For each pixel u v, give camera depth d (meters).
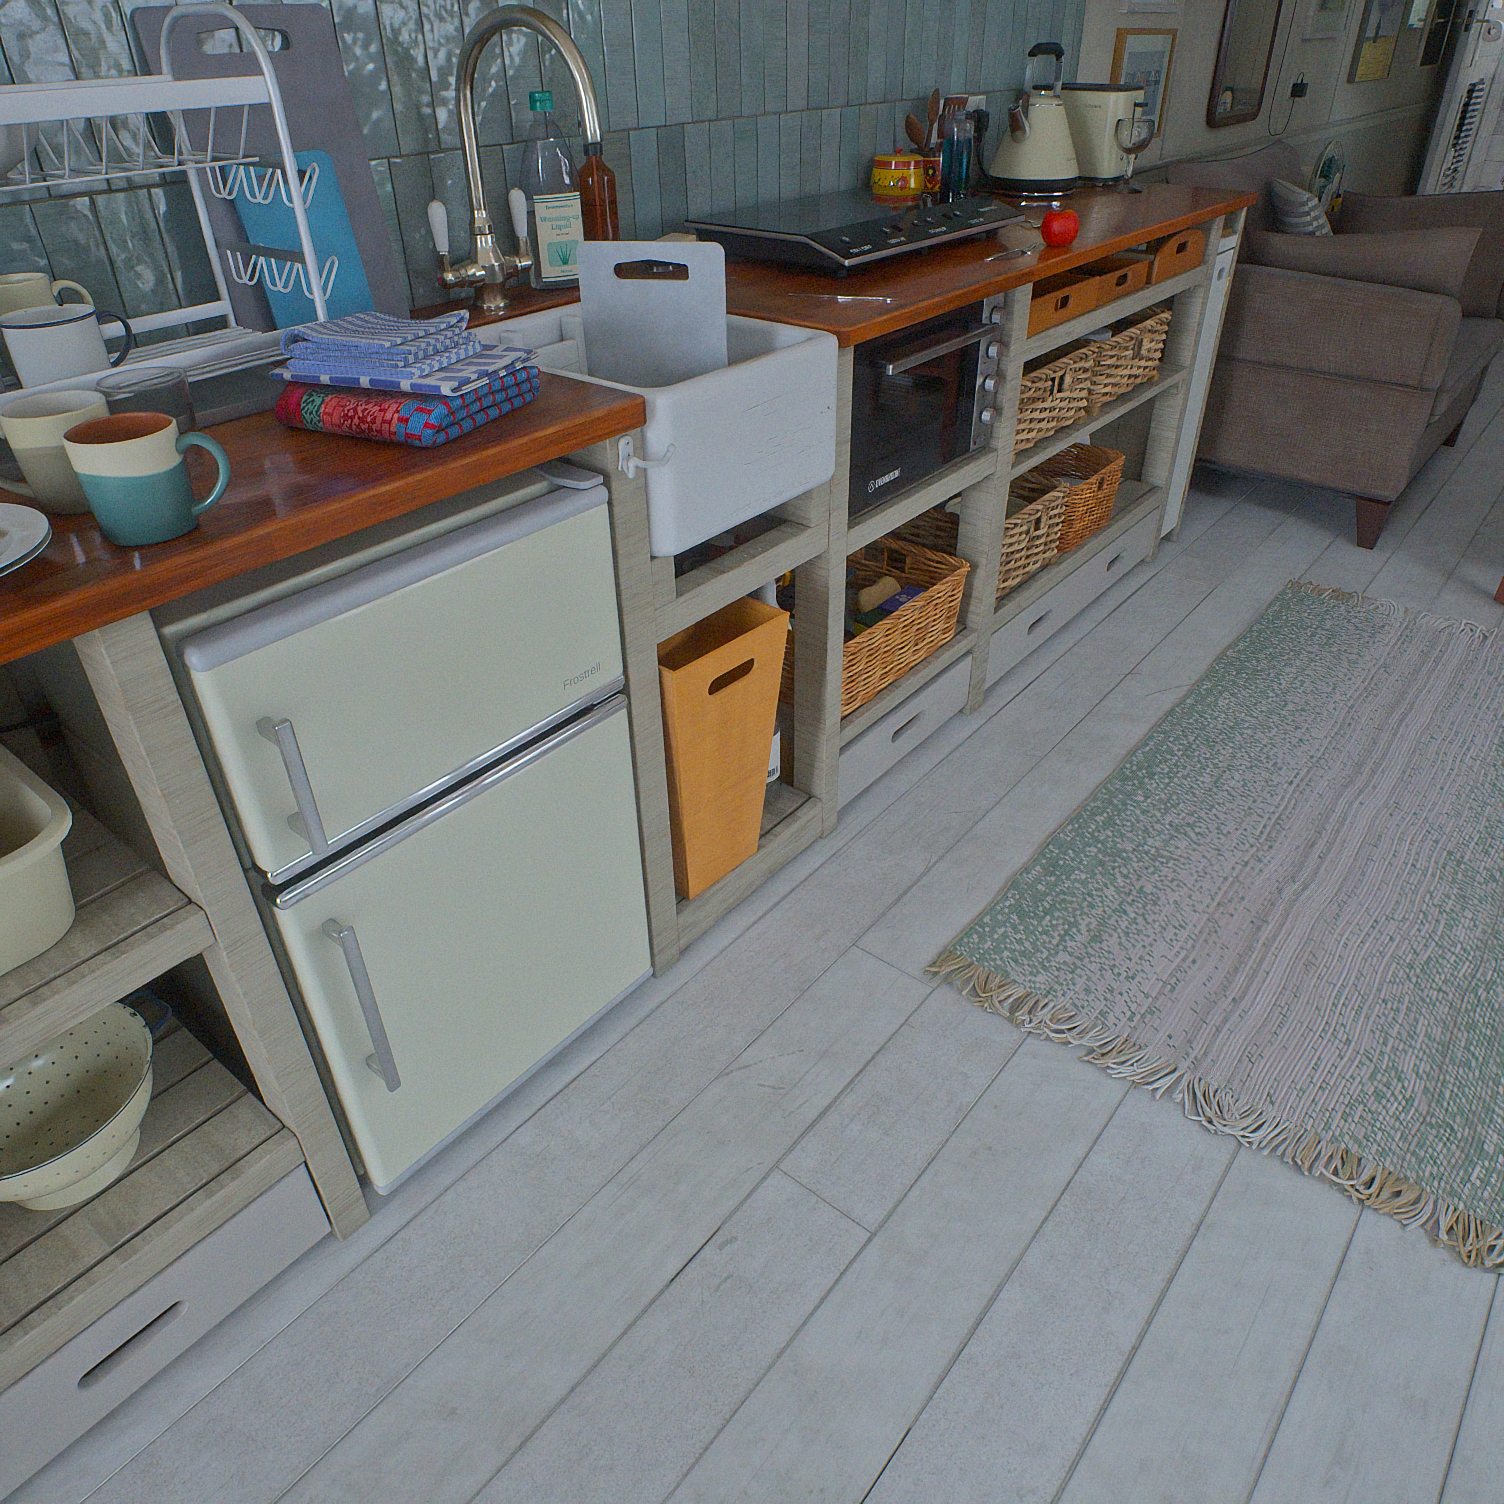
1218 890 1.841
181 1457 1.133
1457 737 2.216
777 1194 1.388
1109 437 2.892
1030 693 2.394
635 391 1.251
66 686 1.220
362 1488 1.108
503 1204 1.380
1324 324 2.784
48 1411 1.078
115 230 1.264
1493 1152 1.410
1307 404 2.936
